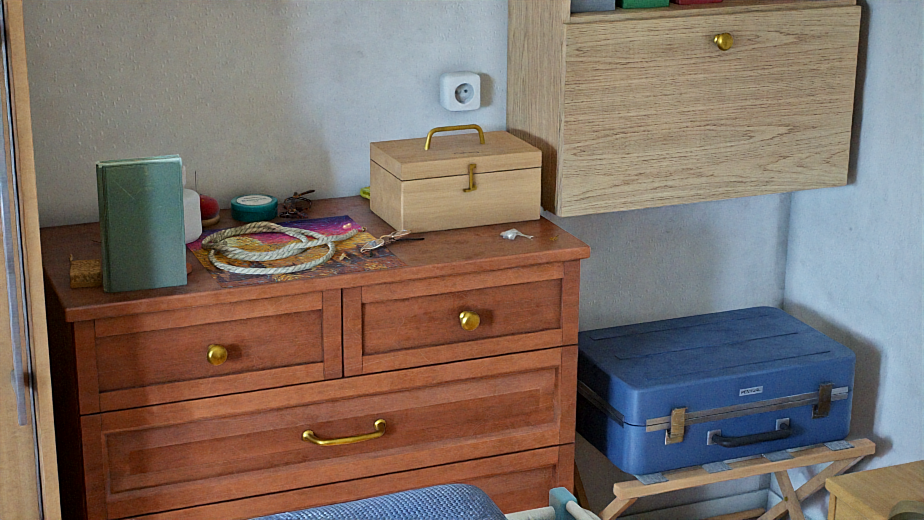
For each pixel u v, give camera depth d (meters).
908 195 3.134
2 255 2.307
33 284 2.294
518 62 3.109
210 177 3.001
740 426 3.076
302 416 2.726
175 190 2.557
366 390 2.753
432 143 2.977
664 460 3.032
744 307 3.549
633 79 2.985
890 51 3.136
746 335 3.232
